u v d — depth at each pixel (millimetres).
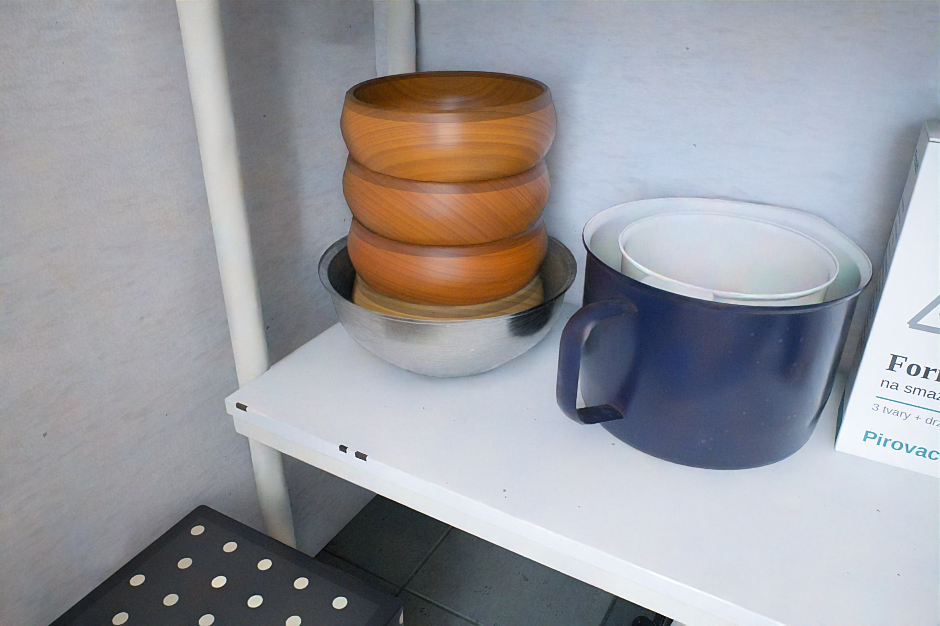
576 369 410
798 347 402
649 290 404
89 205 447
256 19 527
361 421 492
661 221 522
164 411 541
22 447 446
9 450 439
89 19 418
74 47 414
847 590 367
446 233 462
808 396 426
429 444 471
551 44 572
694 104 536
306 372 546
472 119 431
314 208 636
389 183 459
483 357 494
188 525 537
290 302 638
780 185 528
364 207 475
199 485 593
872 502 425
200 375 565
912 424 438
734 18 498
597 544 395
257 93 545
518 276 494
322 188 638
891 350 425
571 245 637
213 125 454
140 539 550
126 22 439
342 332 600
